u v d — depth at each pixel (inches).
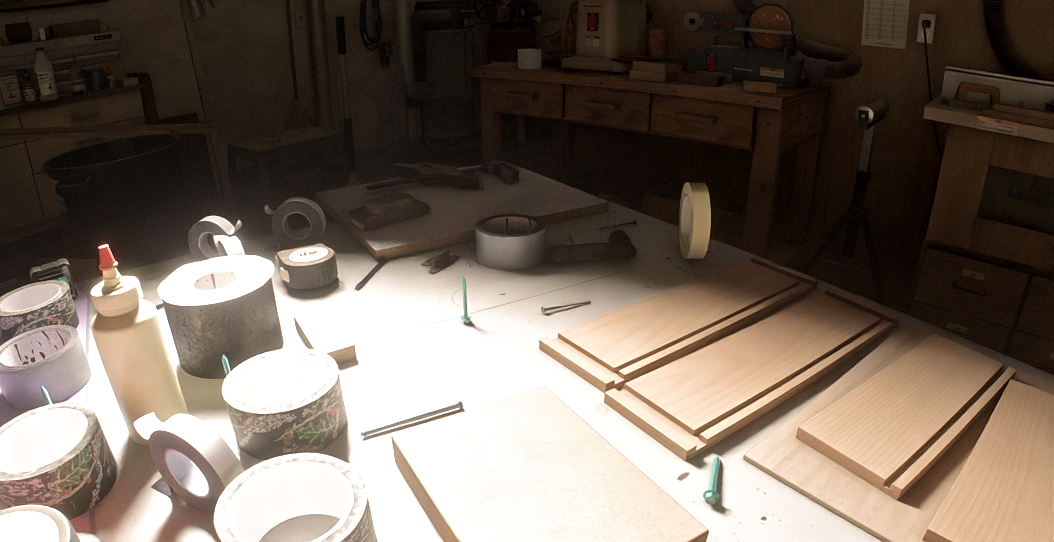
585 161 123.92
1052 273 57.88
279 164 145.41
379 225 38.80
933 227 65.29
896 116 82.81
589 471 17.77
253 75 140.78
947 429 19.72
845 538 16.19
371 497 18.33
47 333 23.63
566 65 93.97
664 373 23.92
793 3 87.13
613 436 21.16
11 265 91.58
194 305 22.67
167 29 120.70
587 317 29.34
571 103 92.50
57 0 94.03
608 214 43.46
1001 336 63.08
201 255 34.26
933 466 18.36
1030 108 55.54
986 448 18.21
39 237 107.46
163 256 85.83
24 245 108.66
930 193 82.95
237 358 24.15
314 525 17.11
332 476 16.59
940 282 66.54
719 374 23.75
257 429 19.11
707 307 29.09
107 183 75.77
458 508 16.38
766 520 17.16
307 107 155.33
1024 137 54.19
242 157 124.58
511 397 21.30
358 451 20.35
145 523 16.52
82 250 80.07
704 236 33.42
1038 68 67.53
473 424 19.89
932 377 22.45
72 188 73.07
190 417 16.56
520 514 16.19
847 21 82.77
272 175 139.96
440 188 47.16
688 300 29.80
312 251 32.62
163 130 90.09
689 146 107.78
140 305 18.98
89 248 79.46
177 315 22.99
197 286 25.08
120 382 18.69
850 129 88.17
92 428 17.41
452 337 27.64
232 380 20.50
